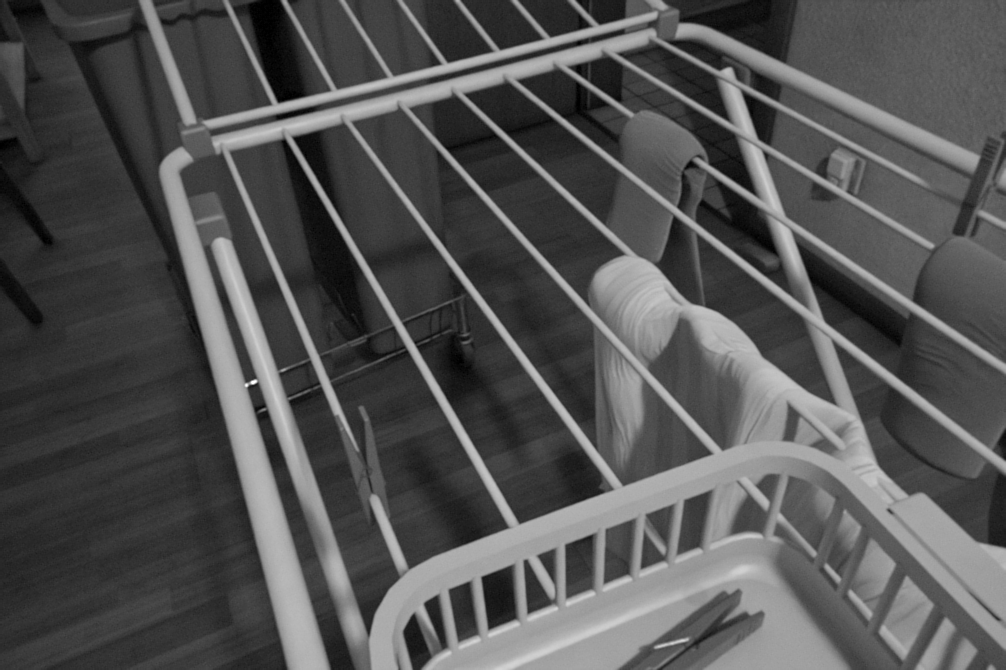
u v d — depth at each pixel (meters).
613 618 0.315
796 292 0.744
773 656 0.301
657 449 0.569
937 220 1.547
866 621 0.290
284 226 1.347
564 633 0.311
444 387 1.725
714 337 0.448
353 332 1.895
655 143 0.617
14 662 1.313
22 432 1.718
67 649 1.322
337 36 1.207
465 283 0.503
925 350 0.490
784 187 1.914
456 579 0.265
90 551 1.467
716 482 0.288
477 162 2.497
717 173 0.581
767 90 1.843
